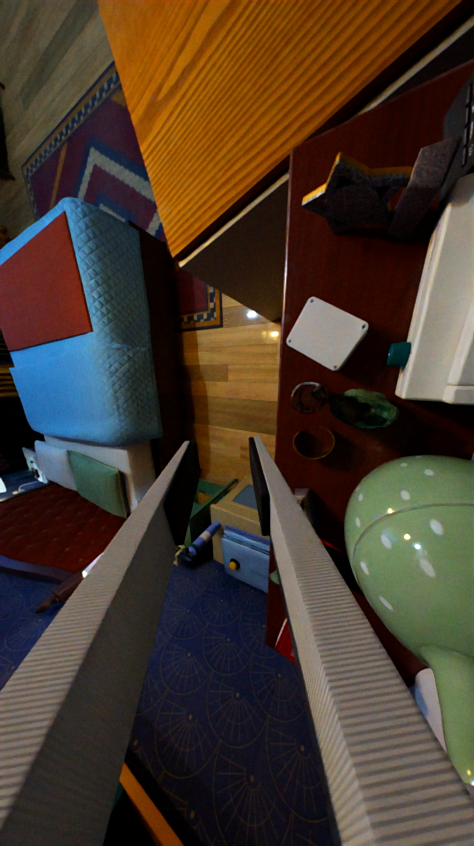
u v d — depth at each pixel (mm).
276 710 787
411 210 192
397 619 146
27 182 1961
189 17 428
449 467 173
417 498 158
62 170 1715
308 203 218
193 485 63
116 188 1518
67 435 1487
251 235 567
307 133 393
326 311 260
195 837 571
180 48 450
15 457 2694
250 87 413
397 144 216
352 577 371
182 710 785
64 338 1292
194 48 438
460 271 180
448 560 126
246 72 410
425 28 302
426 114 203
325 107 372
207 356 1551
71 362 1277
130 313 1222
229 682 857
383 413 256
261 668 899
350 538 197
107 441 1312
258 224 537
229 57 416
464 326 184
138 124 539
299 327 279
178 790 635
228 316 1386
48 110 1621
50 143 1697
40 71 1556
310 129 389
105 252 1074
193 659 925
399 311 251
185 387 1738
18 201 2114
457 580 121
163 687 842
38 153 1791
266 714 778
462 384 184
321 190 203
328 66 357
